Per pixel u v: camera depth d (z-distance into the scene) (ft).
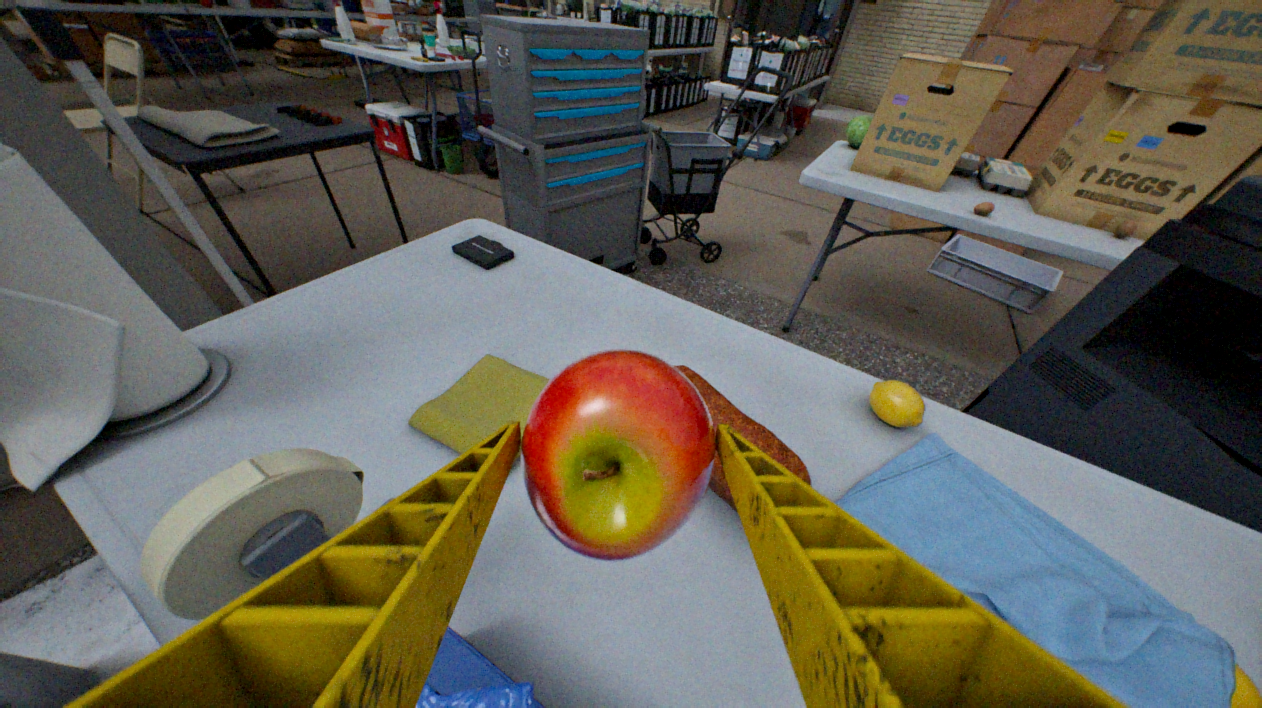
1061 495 1.685
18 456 1.358
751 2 24.158
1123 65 4.034
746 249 8.537
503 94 4.732
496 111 4.994
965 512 1.574
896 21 21.385
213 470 1.433
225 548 0.741
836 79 24.221
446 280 2.464
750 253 8.412
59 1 10.439
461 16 19.013
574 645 1.146
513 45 4.223
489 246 2.726
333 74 17.293
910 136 4.668
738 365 2.119
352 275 2.413
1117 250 3.895
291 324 2.042
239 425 1.579
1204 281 2.753
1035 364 3.354
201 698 0.202
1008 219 4.292
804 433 1.811
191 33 16.232
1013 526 1.548
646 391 0.402
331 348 1.940
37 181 1.182
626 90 5.324
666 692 1.086
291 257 6.733
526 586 1.247
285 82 16.112
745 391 1.978
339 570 0.256
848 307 7.155
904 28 21.311
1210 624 1.348
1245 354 3.262
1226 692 1.036
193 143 4.053
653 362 0.446
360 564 0.255
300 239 7.192
